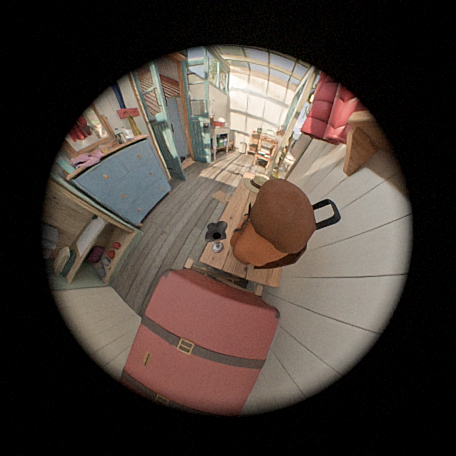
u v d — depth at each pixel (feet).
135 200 2.196
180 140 4.793
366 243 0.259
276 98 2.944
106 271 1.571
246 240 0.664
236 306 0.524
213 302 0.526
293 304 0.700
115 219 1.595
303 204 0.370
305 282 0.705
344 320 0.209
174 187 4.105
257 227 0.418
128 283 1.818
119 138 0.931
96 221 1.322
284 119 3.934
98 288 1.126
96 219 1.350
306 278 0.717
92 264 1.460
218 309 0.504
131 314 1.313
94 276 1.226
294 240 0.335
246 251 0.690
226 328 0.438
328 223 0.295
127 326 0.942
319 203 0.391
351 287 0.273
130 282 1.851
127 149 1.227
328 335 0.235
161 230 2.881
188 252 2.641
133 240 2.389
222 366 0.279
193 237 2.899
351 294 0.253
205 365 0.274
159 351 0.274
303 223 0.333
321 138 0.550
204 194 3.955
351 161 0.318
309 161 1.112
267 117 4.566
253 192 2.039
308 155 1.143
